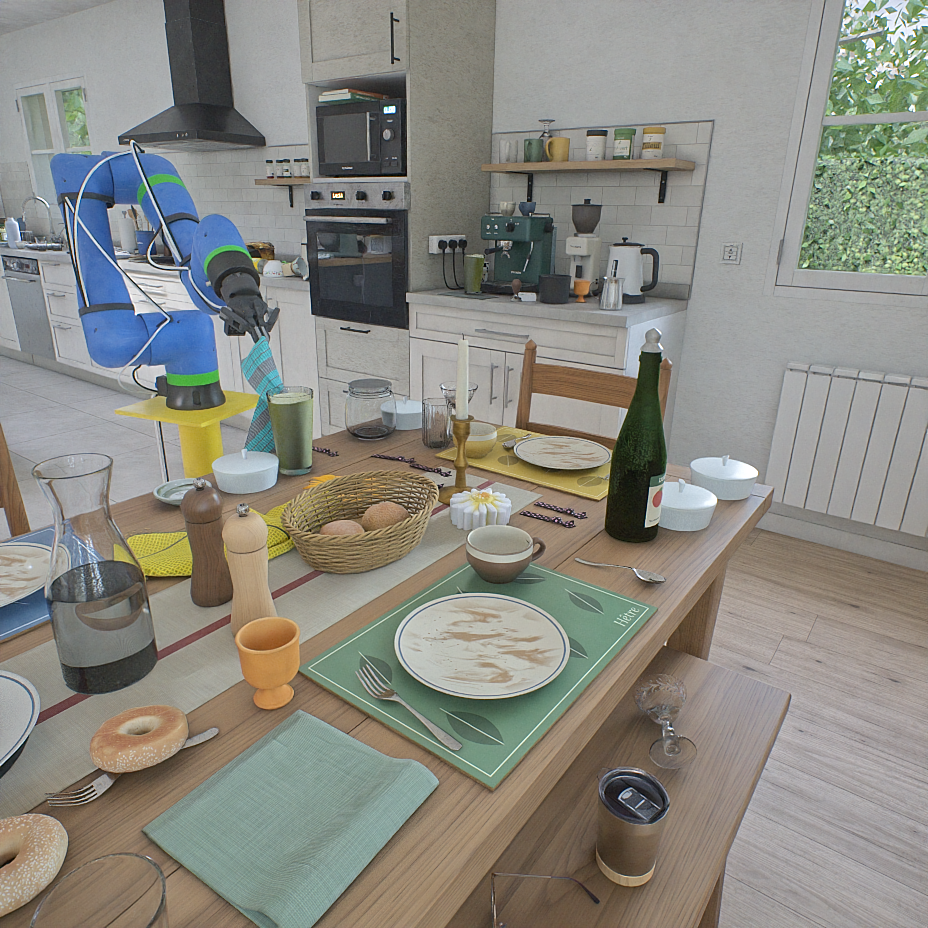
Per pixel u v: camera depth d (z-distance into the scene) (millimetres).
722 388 2812
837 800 1537
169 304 3996
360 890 521
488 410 2820
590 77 2787
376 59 2669
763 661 2012
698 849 895
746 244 2609
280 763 633
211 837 558
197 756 645
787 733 1734
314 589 929
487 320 2692
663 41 2589
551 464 1374
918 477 2385
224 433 3949
